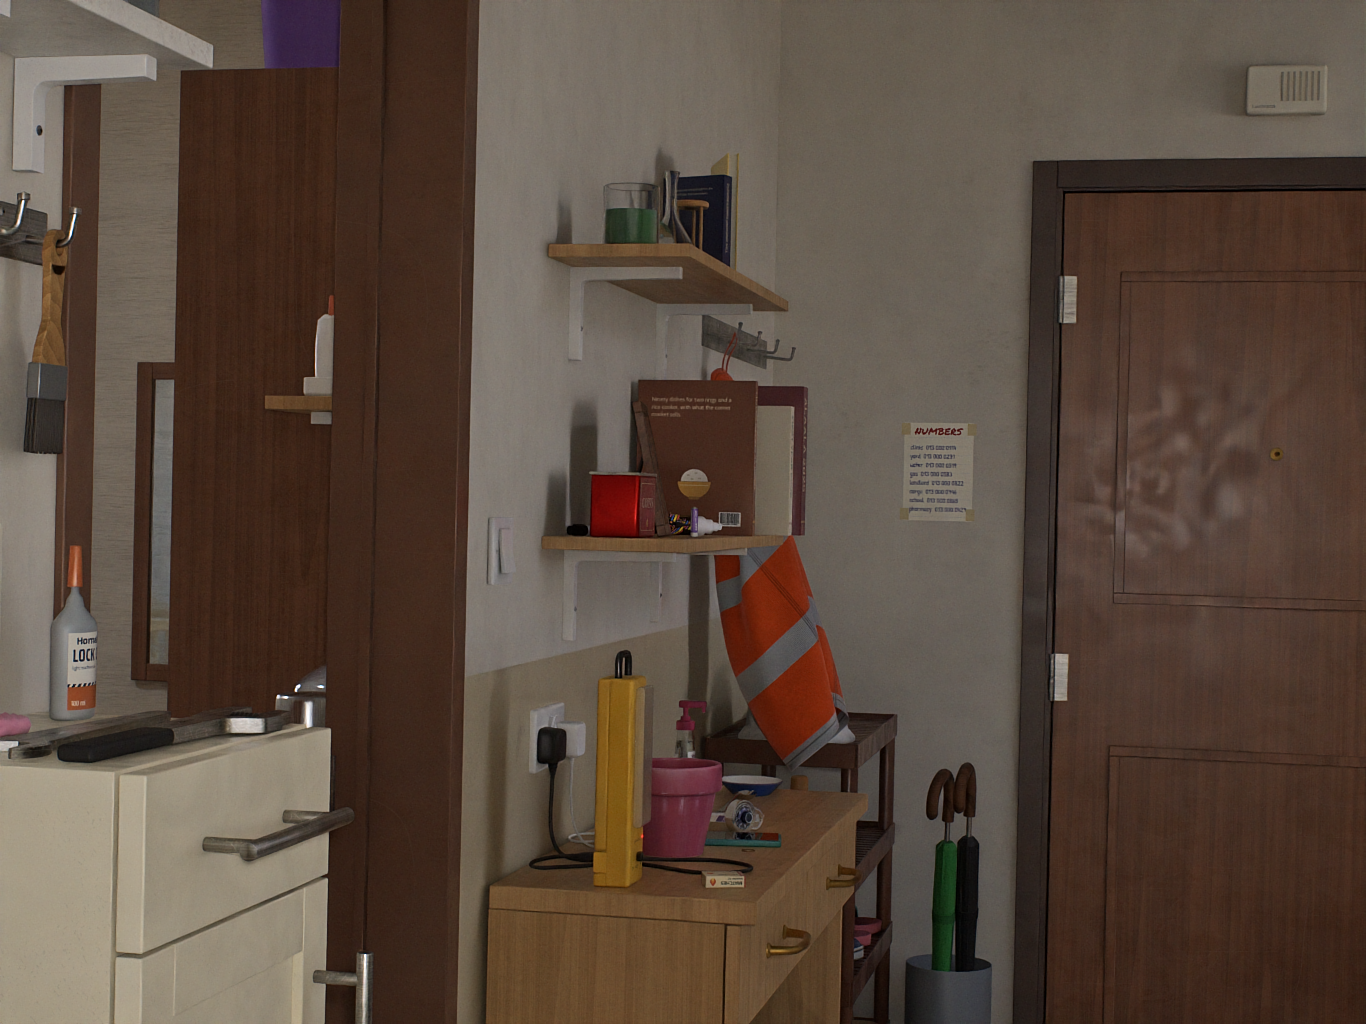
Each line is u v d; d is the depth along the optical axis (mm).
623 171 3349
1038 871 4560
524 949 2713
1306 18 4448
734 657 3894
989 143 4589
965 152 4600
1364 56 4424
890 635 4637
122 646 5026
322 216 3418
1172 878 4511
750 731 4094
